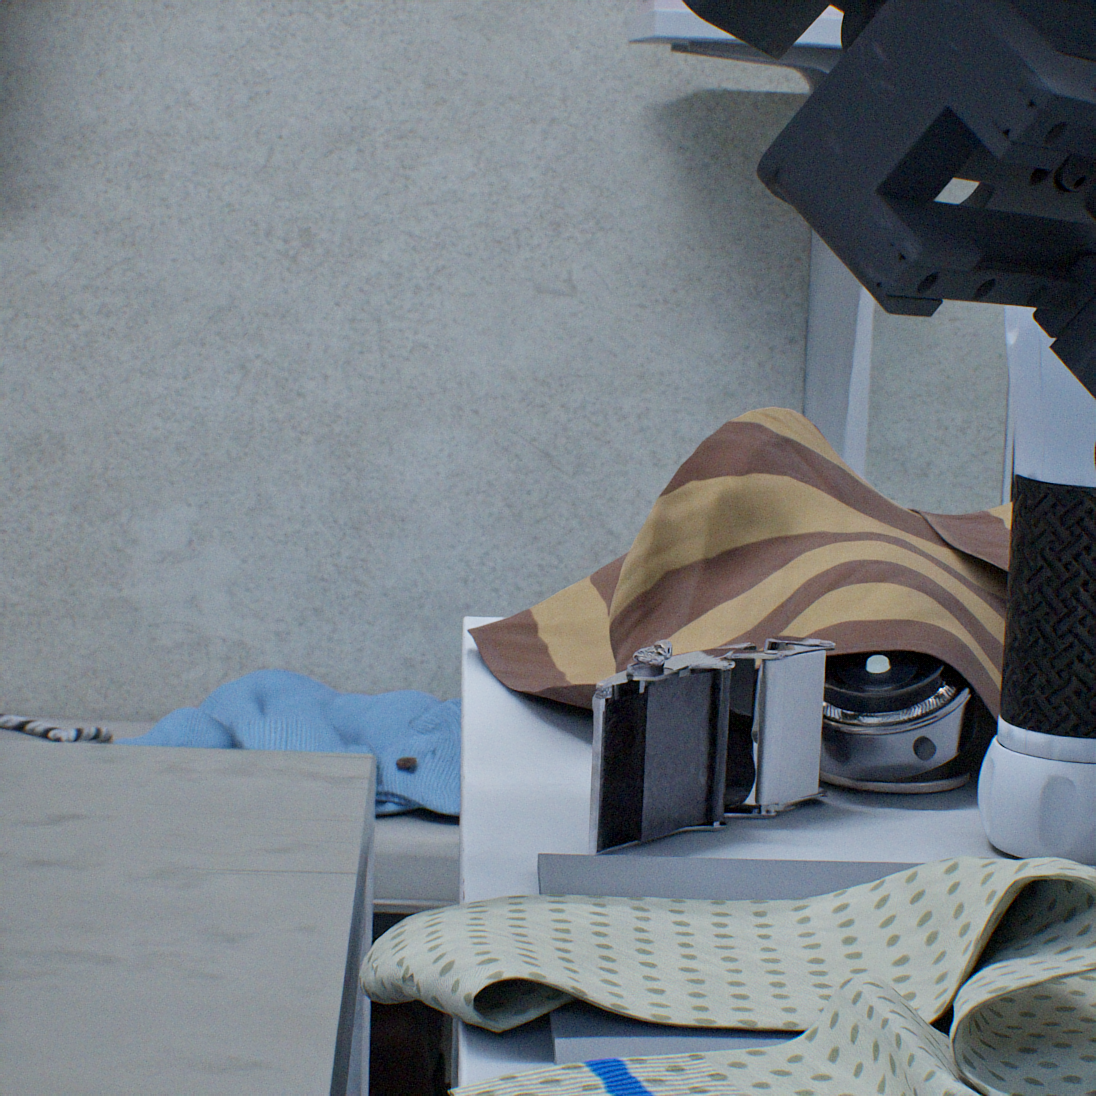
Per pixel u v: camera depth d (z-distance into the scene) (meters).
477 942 0.560
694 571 0.851
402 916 2.194
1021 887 0.533
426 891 2.177
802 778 0.726
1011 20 0.358
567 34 2.454
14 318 2.474
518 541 2.515
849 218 0.361
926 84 0.355
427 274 2.479
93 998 0.756
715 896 0.631
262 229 2.470
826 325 2.368
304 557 2.511
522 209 2.474
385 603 2.519
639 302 2.489
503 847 0.682
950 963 0.555
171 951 0.801
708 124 2.468
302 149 2.461
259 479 2.500
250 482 2.500
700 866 0.655
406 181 2.467
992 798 0.686
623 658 0.855
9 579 2.506
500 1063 0.531
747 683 0.725
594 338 2.492
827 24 2.063
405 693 2.340
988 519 0.892
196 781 0.993
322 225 2.471
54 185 2.458
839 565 0.802
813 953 0.582
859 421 2.156
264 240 2.471
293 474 2.501
